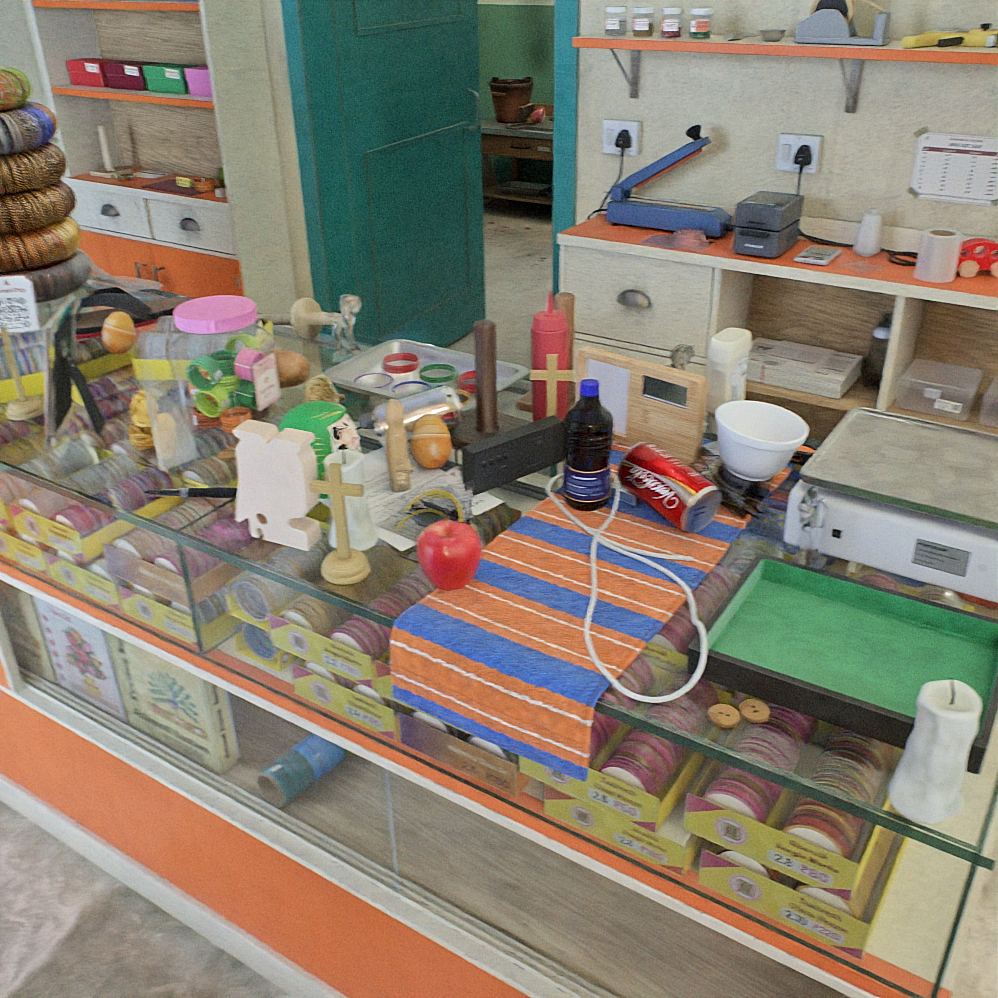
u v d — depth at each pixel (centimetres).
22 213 193.0
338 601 111.4
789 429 128.8
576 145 281.8
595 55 268.4
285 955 171.4
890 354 233.8
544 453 135.7
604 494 124.7
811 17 221.9
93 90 348.7
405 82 374.8
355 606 110.1
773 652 100.5
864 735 90.7
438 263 423.5
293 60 323.0
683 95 259.9
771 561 110.5
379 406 140.2
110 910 190.3
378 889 148.0
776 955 98.1
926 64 226.8
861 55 215.3
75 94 353.4
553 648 102.0
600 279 267.6
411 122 383.8
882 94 234.3
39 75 396.5
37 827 208.5
